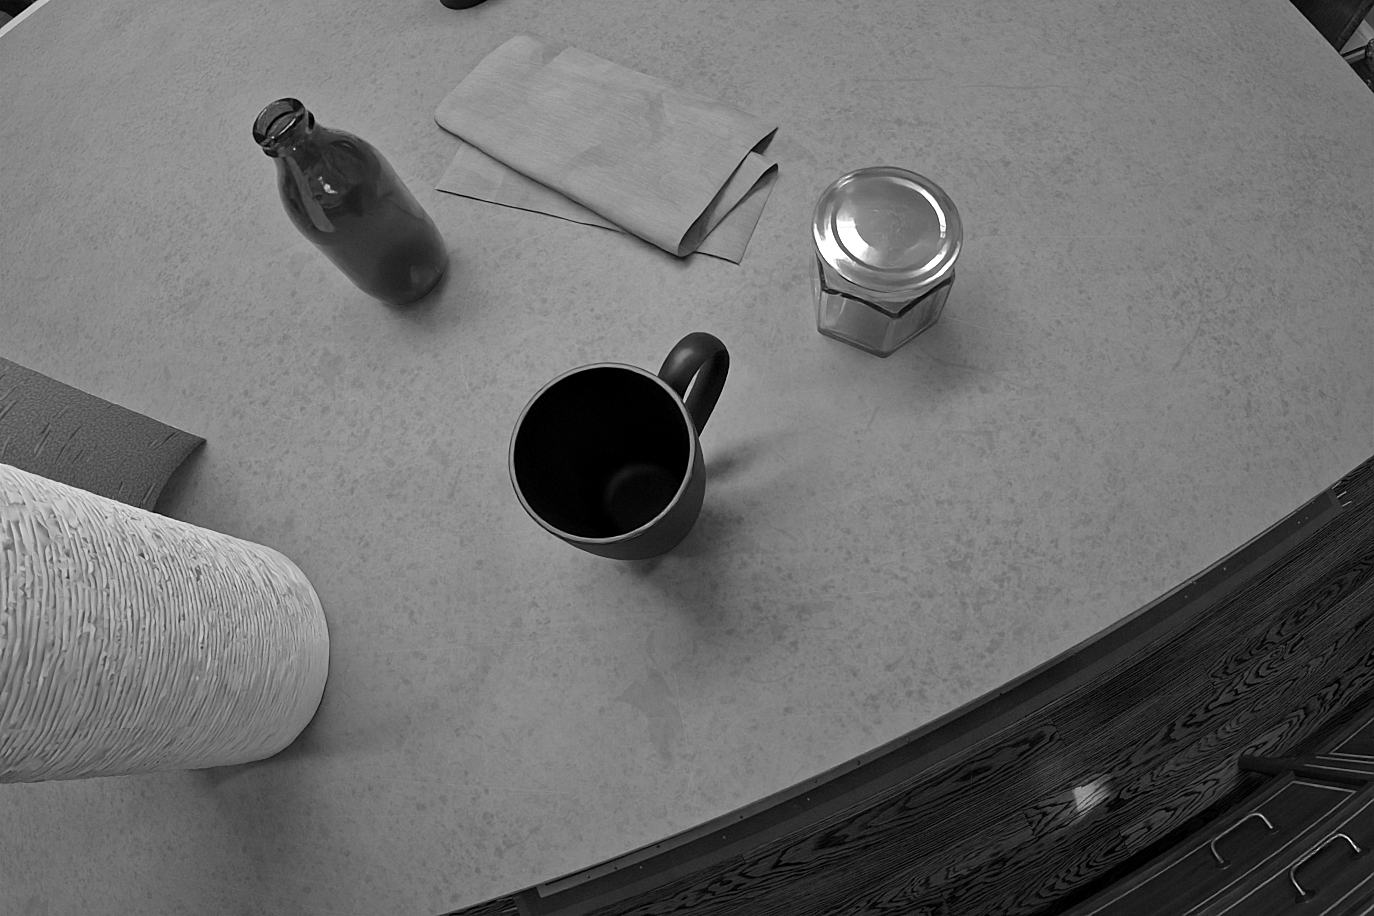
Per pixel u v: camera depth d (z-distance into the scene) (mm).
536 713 420
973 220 473
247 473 489
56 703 245
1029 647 395
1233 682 1113
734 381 462
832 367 457
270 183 563
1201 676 1125
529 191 521
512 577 445
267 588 404
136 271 560
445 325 500
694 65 538
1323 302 425
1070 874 1066
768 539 432
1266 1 502
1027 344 445
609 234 503
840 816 1149
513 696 424
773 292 476
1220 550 393
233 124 593
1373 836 626
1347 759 806
